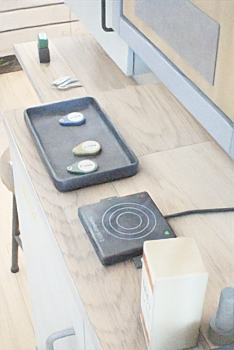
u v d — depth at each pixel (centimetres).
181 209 72.3
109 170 75.3
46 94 129.1
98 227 67.2
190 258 50.3
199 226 69.8
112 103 93.5
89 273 63.5
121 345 55.7
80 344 69.1
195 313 52.0
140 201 71.1
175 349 55.1
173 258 50.3
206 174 78.2
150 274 49.9
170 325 52.5
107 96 95.3
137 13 75.5
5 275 171.9
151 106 92.8
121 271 63.7
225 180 77.2
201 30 59.7
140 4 73.9
